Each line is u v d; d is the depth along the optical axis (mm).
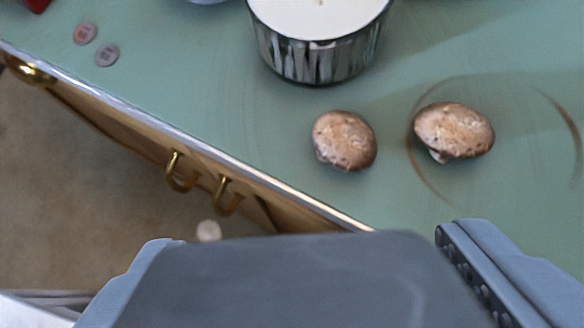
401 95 375
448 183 344
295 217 698
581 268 306
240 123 403
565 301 69
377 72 386
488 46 370
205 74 428
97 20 482
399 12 399
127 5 479
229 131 403
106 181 1391
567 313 66
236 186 668
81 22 487
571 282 74
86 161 1432
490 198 334
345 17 329
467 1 387
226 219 1260
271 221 898
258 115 401
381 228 346
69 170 1437
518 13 373
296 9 342
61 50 481
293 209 567
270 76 410
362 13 327
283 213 734
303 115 390
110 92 448
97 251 1324
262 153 389
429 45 383
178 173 1159
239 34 433
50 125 1511
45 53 485
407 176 353
